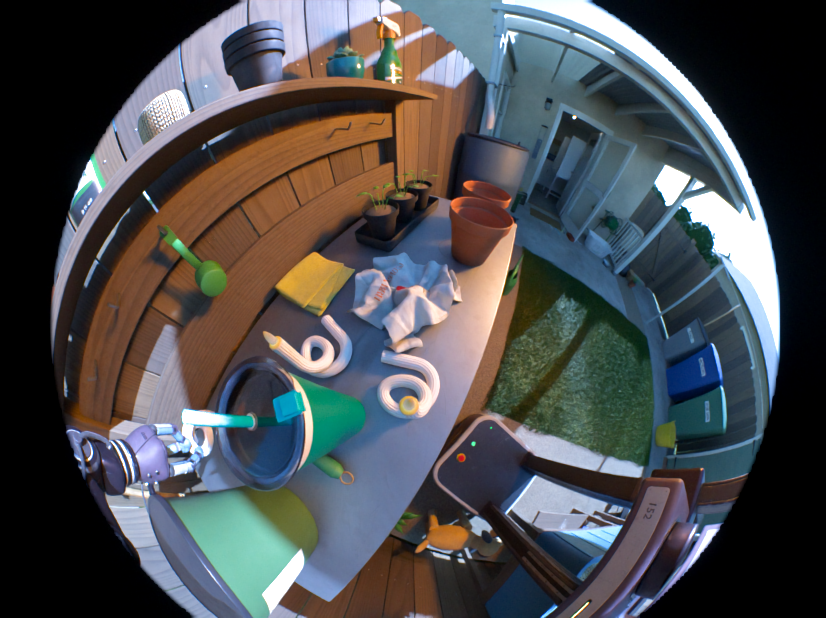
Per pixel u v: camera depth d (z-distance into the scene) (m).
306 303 0.341
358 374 0.290
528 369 1.166
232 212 0.200
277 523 0.100
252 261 0.273
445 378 0.292
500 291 0.383
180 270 0.142
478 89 0.587
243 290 0.279
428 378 0.273
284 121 0.162
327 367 0.261
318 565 0.105
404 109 0.383
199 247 0.166
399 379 0.266
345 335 0.303
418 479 0.213
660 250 1.213
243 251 0.269
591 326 1.361
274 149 0.175
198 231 0.135
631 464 0.618
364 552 0.138
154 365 0.107
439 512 0.722
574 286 1.602
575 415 0.972
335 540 0.144
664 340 1.292
